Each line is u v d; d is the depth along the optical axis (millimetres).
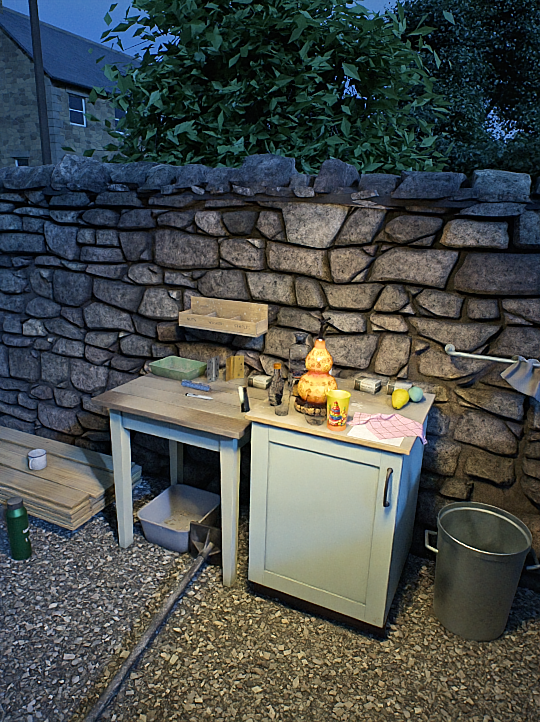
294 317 2437
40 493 2530
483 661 1895
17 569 2289
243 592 2201
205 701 1720
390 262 2183
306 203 2274
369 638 1981
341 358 2380
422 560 2428
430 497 2376
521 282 1982
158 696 1729
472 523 2167
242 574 2306
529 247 1972
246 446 2762
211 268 2631
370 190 2136
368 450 1745
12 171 3024
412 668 1864
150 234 2725
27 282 3169
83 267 2939
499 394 2147
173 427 2144
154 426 2188
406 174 2127
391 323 2254
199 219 2507
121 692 1737
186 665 1843
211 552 2285
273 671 1835
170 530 2388
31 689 1740
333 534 1900
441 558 2007
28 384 3415
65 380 3262
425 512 2390
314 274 2354
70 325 3073
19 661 1834
